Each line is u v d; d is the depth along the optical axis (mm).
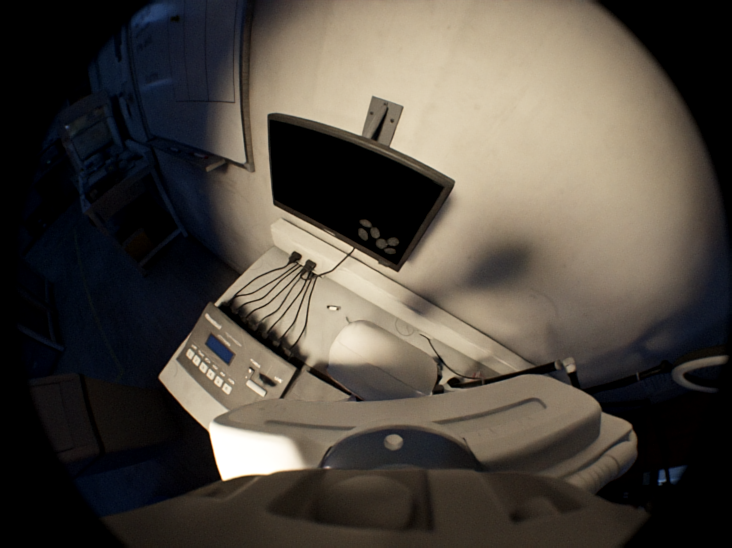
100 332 602
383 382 131
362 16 128
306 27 151
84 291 611
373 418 86
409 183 228
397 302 529
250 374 344
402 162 211
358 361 139
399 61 179
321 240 587
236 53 184
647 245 144
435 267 468
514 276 373
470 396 92
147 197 1290
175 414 666
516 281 379
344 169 250
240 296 485
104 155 434
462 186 299
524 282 369
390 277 574
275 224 541
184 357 326
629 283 206
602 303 276
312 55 196
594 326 323
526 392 75
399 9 109
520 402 69
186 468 522
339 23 142
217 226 897
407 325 588
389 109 242
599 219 193
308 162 262
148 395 555
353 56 188
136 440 305
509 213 289
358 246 360
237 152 416
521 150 206
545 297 363
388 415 88
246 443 50
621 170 122
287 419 85
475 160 255
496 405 73
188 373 332
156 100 300
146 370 700
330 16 132
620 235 179
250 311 474
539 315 406
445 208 346
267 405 102
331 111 280
